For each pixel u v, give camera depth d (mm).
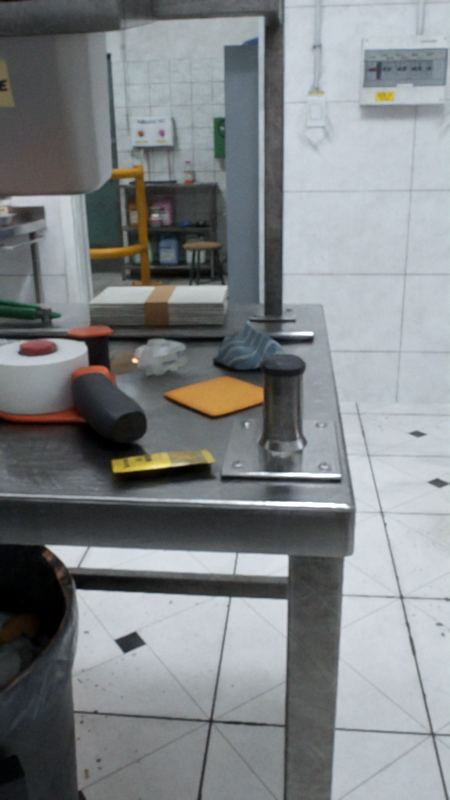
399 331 3007
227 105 3848
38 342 647
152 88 6218
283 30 887
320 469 509
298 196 2851
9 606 993
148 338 910
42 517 490
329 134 2754
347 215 2858
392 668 1496
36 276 3011
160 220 6342
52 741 792
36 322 1023
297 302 3008
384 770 1242
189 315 981
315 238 2904
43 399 618
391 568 1864
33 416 620
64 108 693
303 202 2858
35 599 945
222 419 625
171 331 905
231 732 1335
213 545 484
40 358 626
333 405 654
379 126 2724
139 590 1283
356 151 2766
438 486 2323
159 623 1660
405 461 2520
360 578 1823
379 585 1791
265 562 1905
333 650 512
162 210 6405
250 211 4040
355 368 3086
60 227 2999
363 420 2923
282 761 1267
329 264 2936
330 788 564
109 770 1254
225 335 896
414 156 2750
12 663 839
